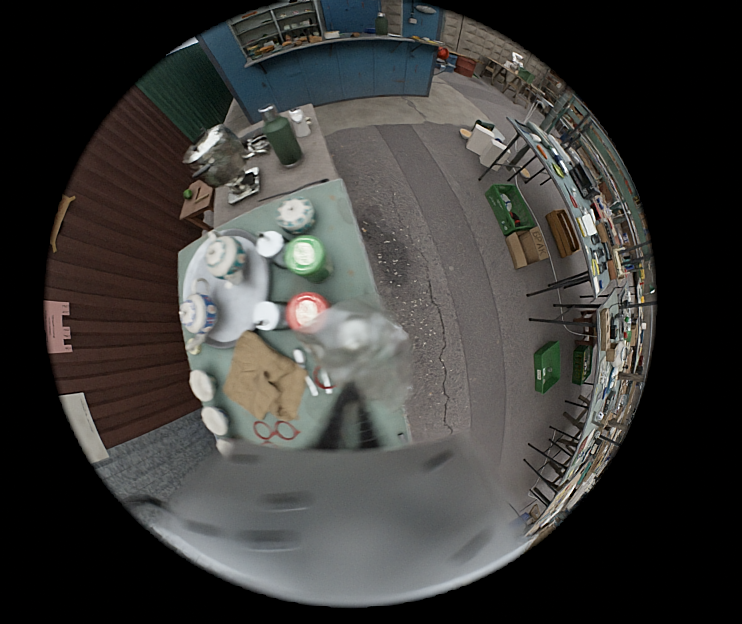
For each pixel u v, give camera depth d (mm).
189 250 568
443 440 61
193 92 674
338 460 58
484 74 1324
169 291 896
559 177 462
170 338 846
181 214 939
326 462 57
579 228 436
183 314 406
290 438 484
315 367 496
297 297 385
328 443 96
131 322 553
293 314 383
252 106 1153
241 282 490
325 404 486
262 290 522
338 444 94
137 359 547
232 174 542
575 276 757
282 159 662
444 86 1388
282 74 864
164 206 838
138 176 512
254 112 1248
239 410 503
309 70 899
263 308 406
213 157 419
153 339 704
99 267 342
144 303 670
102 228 322
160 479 298
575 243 981
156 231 785
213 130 374
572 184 448
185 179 1034
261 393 478
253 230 544
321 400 487
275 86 996
